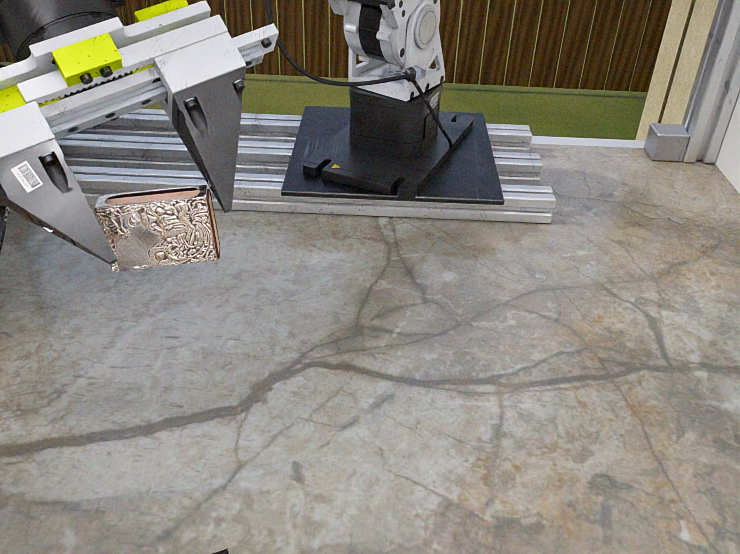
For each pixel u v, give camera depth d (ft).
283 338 1.933
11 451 1.588
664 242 2.404
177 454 1.596
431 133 2.596
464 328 1.994
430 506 1.505
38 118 1.115
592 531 1.469
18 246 2.253
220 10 13.327
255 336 1.936
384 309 2.052
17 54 1.160
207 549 1.405
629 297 2.140
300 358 1.870
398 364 1.863
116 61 1.137
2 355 1.841
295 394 1.761
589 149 2.990
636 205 2.608
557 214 2.534
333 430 1.669
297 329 1.966
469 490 1.542
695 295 2.160
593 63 13.631
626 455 1.638
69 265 2.178
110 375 1.794
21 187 1.108
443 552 1.417
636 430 1.702
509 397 1.778
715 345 1.970
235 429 1.662
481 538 1.446
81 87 1.157
